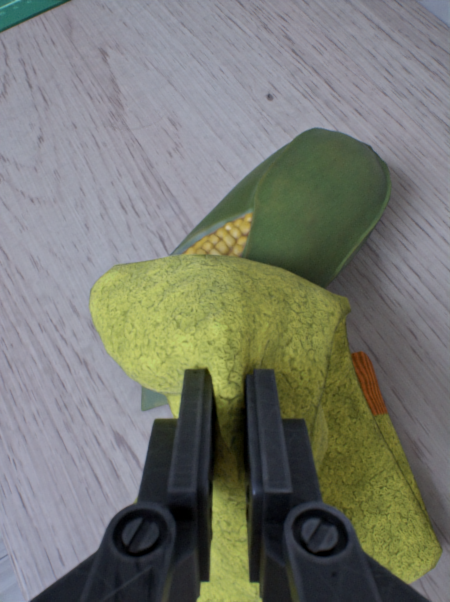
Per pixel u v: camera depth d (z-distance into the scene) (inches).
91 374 8.55
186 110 10.87
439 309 8.59
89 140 10.71
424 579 6.98
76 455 8.01
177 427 3.82
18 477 7.93
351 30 11.53
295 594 2.79
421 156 9.94
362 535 6.66
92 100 11.19
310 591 2.73
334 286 8.91
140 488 3.66
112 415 8.23
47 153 10.65
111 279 5.93
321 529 3.16
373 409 7.66
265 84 11.02
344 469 7.04
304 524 3.15
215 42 11.68
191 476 3.37
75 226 9.83
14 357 8.78
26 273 9.46
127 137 10.67
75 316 9.02
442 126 10.21
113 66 11.59
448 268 8.90
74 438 8.12
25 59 11.89
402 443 7.74
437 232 9.21
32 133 10.91
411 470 7.44
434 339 8.38
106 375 8.52
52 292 9.26
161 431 4.22
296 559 2.91
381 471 7.00
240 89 11.02
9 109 11.26
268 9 12.02
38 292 9.28
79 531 7.54
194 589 3.39
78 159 10.52
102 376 8.52
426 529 6.73
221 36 11.75
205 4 12.25
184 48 11.67
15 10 12.52
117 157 10.47
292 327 5.25
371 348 8.39
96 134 10.77
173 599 3.22
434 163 9.85
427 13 11.58
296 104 10.72
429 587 6.94
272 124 10.54
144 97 11.12
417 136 10.15
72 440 8.11
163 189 10.05
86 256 9.53
